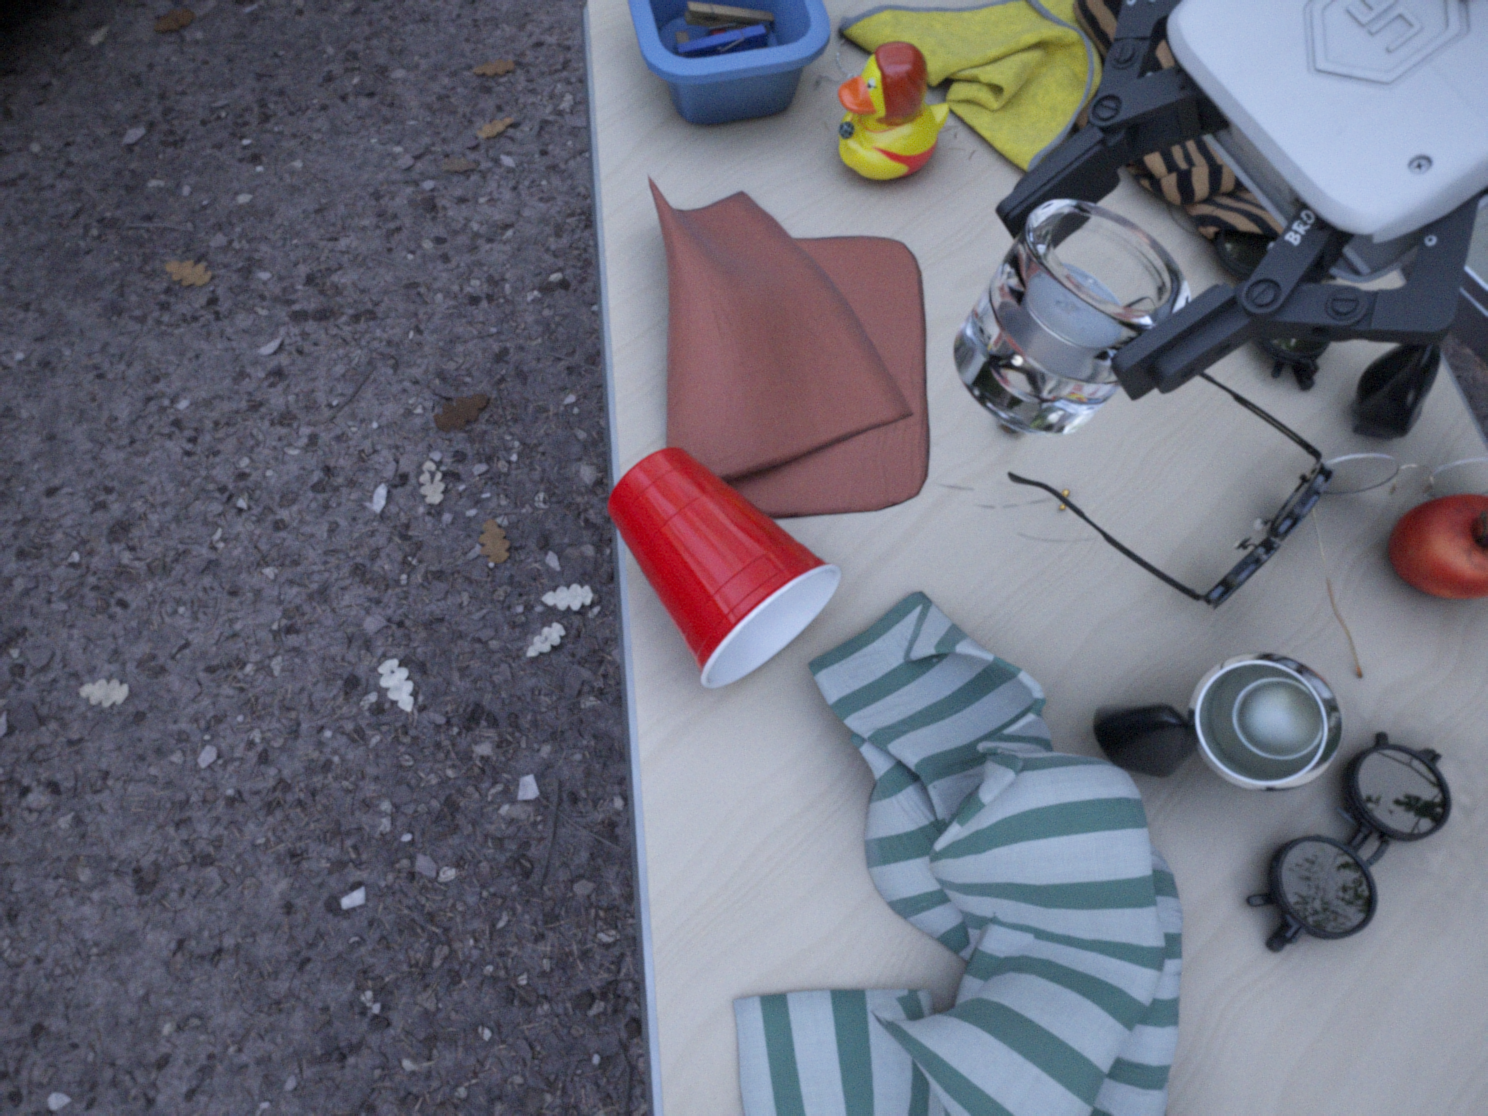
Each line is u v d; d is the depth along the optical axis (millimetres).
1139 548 616
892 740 521
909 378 669
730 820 545
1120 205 737
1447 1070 492
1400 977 510
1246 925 521
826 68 801
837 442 647
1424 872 532
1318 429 652
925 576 608
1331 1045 497
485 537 1402
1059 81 772
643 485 543
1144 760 525
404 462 1456
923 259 716
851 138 719
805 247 717
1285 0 289
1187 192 711
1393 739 563
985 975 488
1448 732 565
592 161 763
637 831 545
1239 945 517
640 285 706
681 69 701
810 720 570
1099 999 444
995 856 459
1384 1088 488
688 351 633
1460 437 649
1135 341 311
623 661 590
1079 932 463
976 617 596
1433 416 656
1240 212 700
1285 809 547
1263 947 516
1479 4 264
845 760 559
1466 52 265
